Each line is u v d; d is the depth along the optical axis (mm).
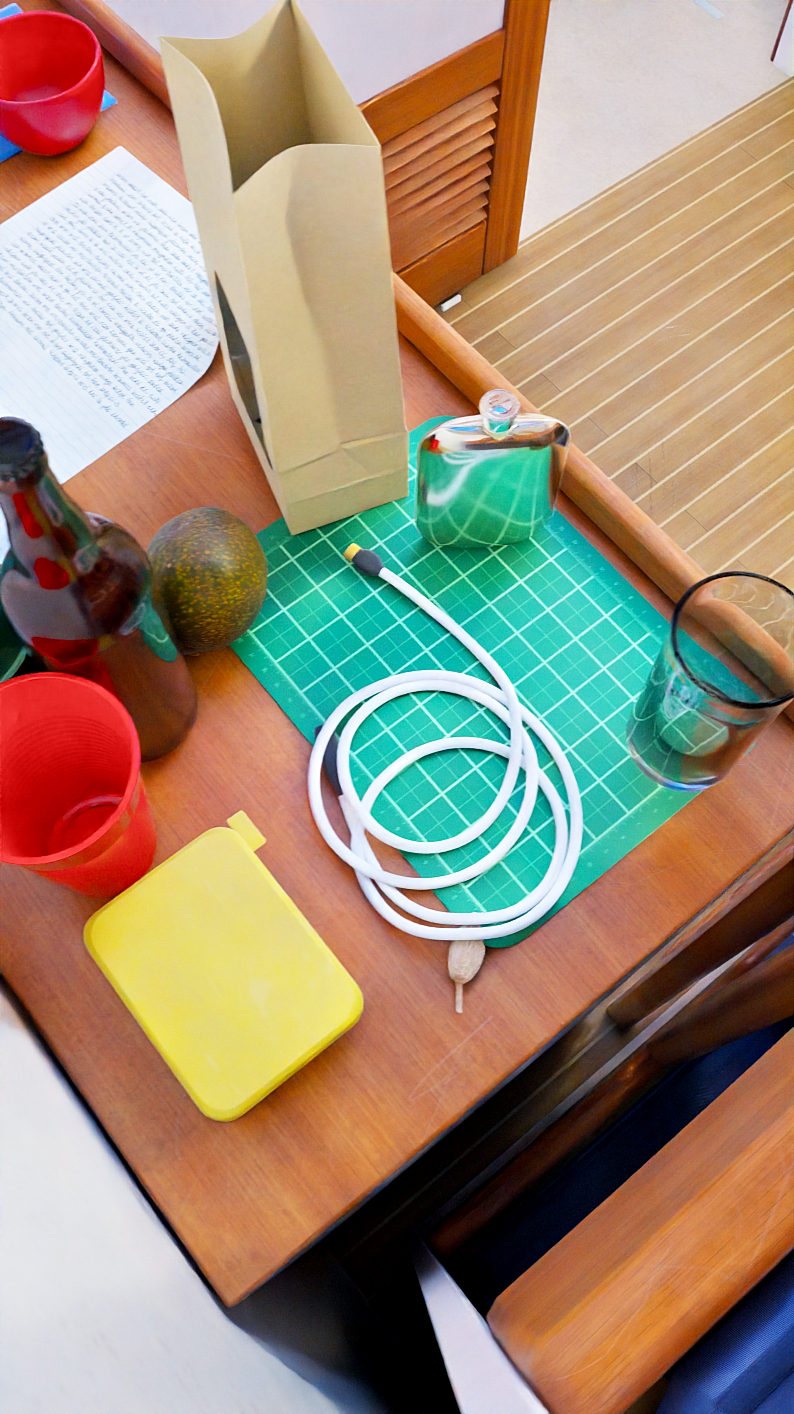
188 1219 584
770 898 906
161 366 792
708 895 650
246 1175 593
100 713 574
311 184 519
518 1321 327
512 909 632
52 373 790
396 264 1850
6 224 844
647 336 1994
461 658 704
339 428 669
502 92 1678
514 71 1659
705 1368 303
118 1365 365
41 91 880
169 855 659
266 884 597
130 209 849
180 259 830
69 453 764
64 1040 619
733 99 2227
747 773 678
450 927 643
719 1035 853
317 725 687
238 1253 578
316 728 677
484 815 662
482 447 632
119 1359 371
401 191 1714
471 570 728
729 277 2047
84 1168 518
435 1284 636
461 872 647
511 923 627
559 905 645
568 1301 300
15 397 782
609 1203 396
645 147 2173
